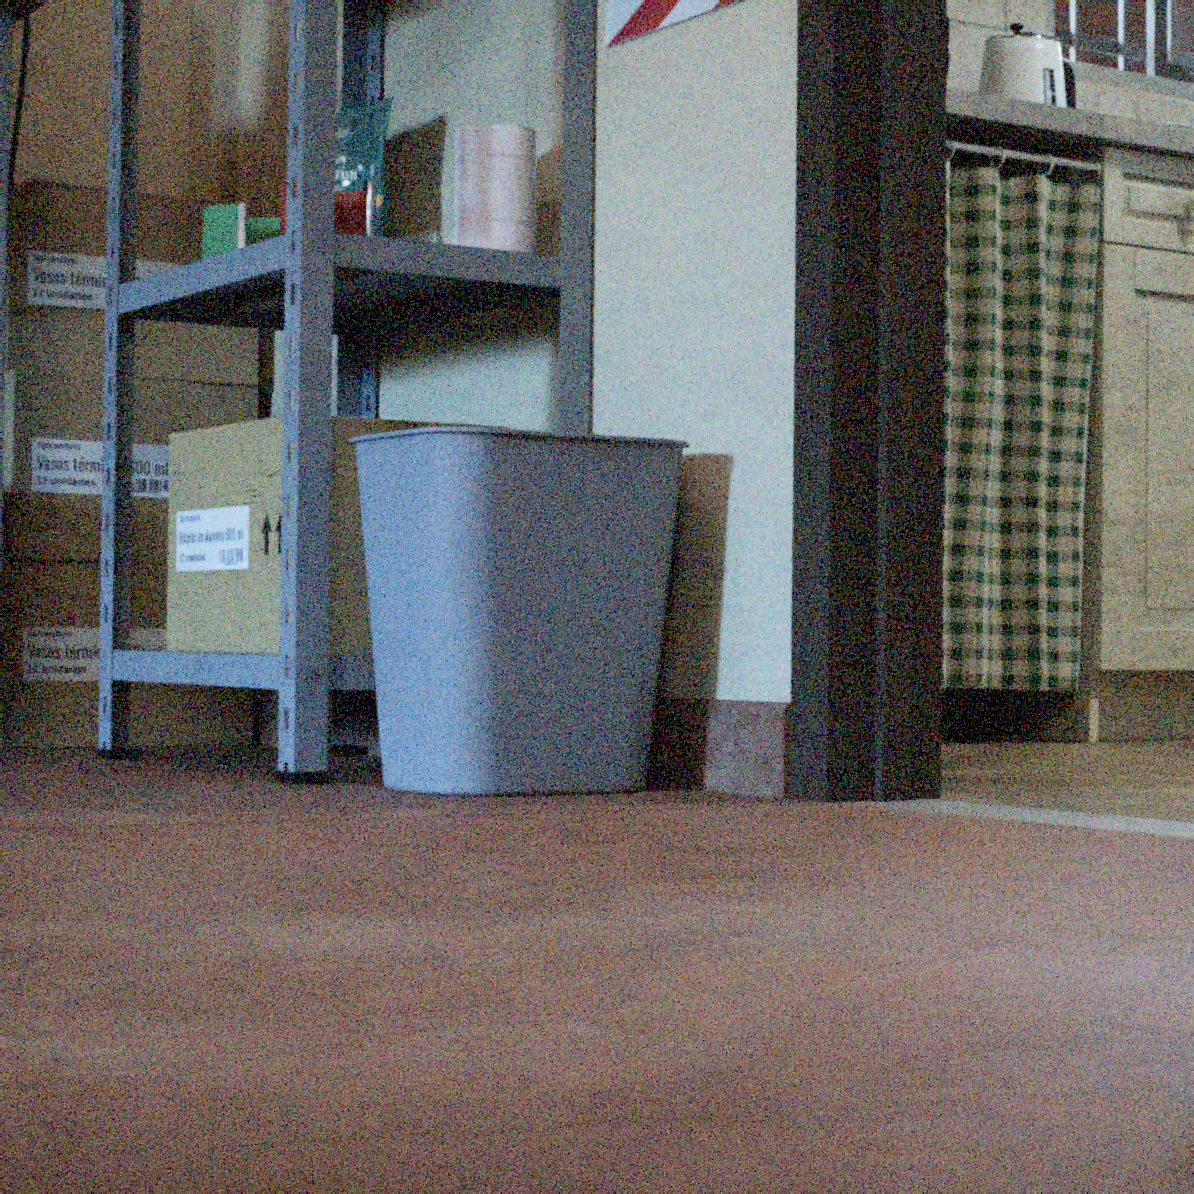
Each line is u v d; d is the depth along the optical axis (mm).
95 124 3326
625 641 2250
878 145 2206
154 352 3064
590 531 2223
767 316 2266
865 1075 811
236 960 1077
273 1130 709
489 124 2489
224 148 3299
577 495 2213
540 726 2209
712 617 2331
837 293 2181
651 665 2273
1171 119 4389
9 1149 677
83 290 3017
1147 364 3566
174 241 3078
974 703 3731
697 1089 783
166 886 1386
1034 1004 974
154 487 3061
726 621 2312
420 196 2833
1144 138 3525
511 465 2176
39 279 2989
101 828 1786
